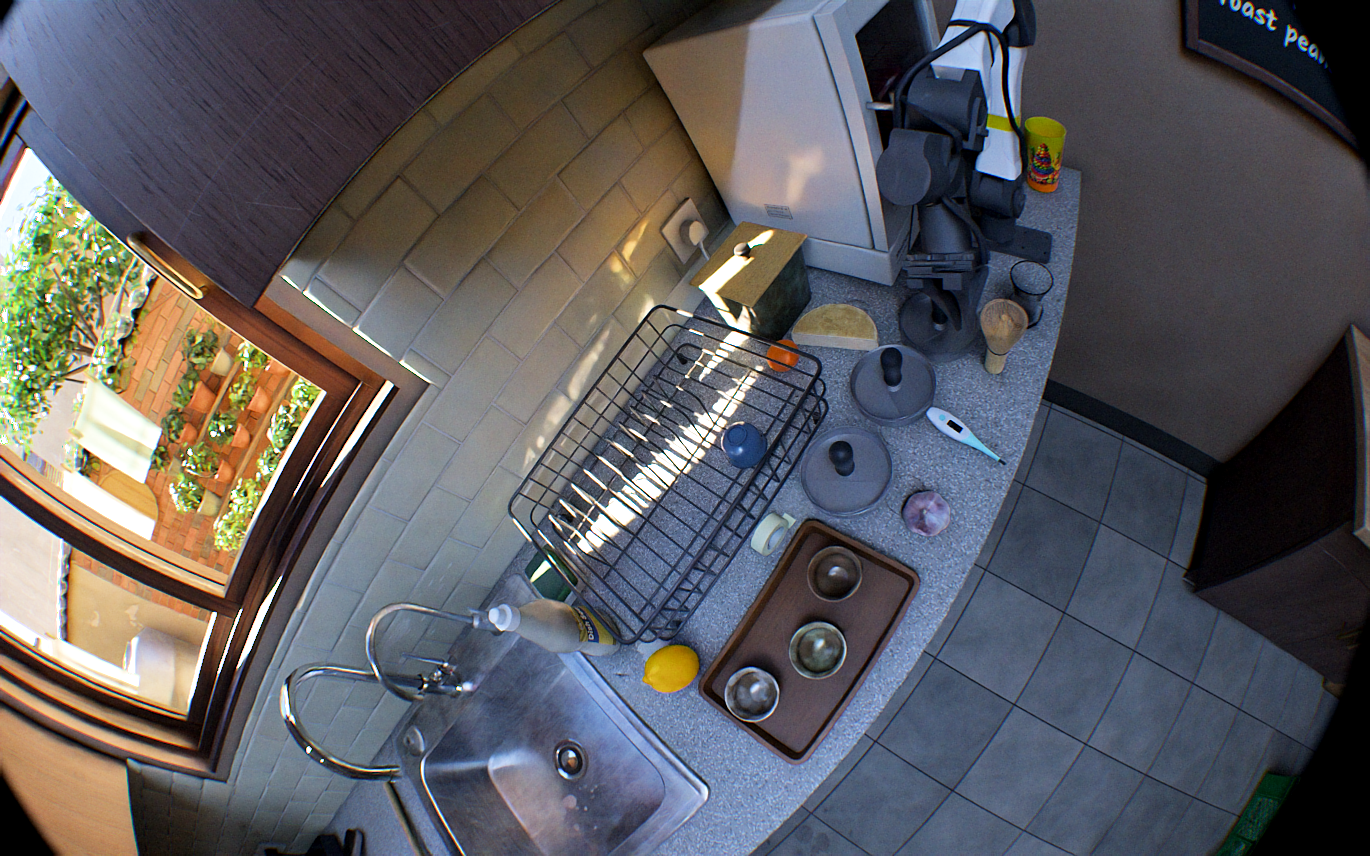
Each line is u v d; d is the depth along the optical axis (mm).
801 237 625
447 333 540
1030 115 537
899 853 689
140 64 66
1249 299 314
